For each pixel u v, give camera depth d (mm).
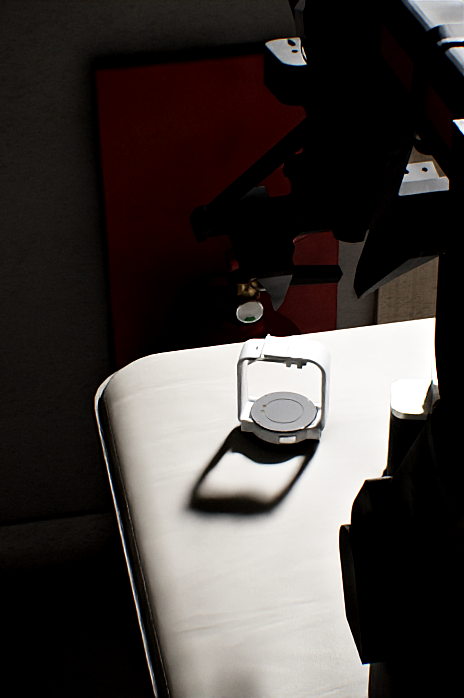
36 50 1431
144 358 1115
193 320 1618
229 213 816
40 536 1775
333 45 709
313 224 828
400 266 861
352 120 749
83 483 1755
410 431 940
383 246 876
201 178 1519
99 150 1479
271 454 1005
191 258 1572
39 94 1458
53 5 1407
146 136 1478
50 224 1546
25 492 1745
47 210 1535
